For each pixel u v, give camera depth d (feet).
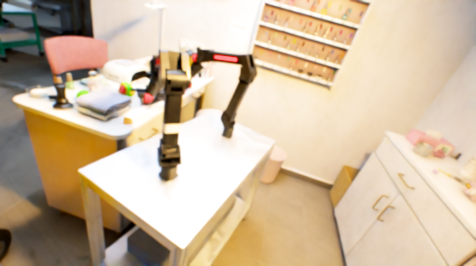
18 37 9.628
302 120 6.215
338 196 6.143
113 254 3.379
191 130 3.716
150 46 6.234
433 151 3.999
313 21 5.058
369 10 4.575
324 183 6.944
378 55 5.107
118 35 6.299
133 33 6.174
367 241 4.103
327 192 6.834
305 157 6.719
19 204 4.172
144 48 6.300
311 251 4.849
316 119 6.112
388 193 3.968
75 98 3.293
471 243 2.388
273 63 5.664
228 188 2.730
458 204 2.746
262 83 5.998
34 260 3.466
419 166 3.464
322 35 5.143
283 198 6.109
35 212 4.115
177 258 2.043
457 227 2.589
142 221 2.113
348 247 4.646
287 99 6.042
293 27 5.202
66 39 5.232
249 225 5.044
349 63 5.314
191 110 6.869
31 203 4.245
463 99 4.482
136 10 5.873
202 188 2.623
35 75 8.785
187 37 5.893
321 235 5.306
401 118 5.609
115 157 2.716
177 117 2.324
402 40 4.879
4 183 4.465
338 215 5.540
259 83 6.016
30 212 4.093
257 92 6.142
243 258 4.330
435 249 2.762
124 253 3.430
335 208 5.829
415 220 3.201
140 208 2.184
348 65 5.338
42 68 9.493
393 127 5.751
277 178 6.828
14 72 8.579
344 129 6.063
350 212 5.026
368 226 4.220
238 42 5.649
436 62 4.921
